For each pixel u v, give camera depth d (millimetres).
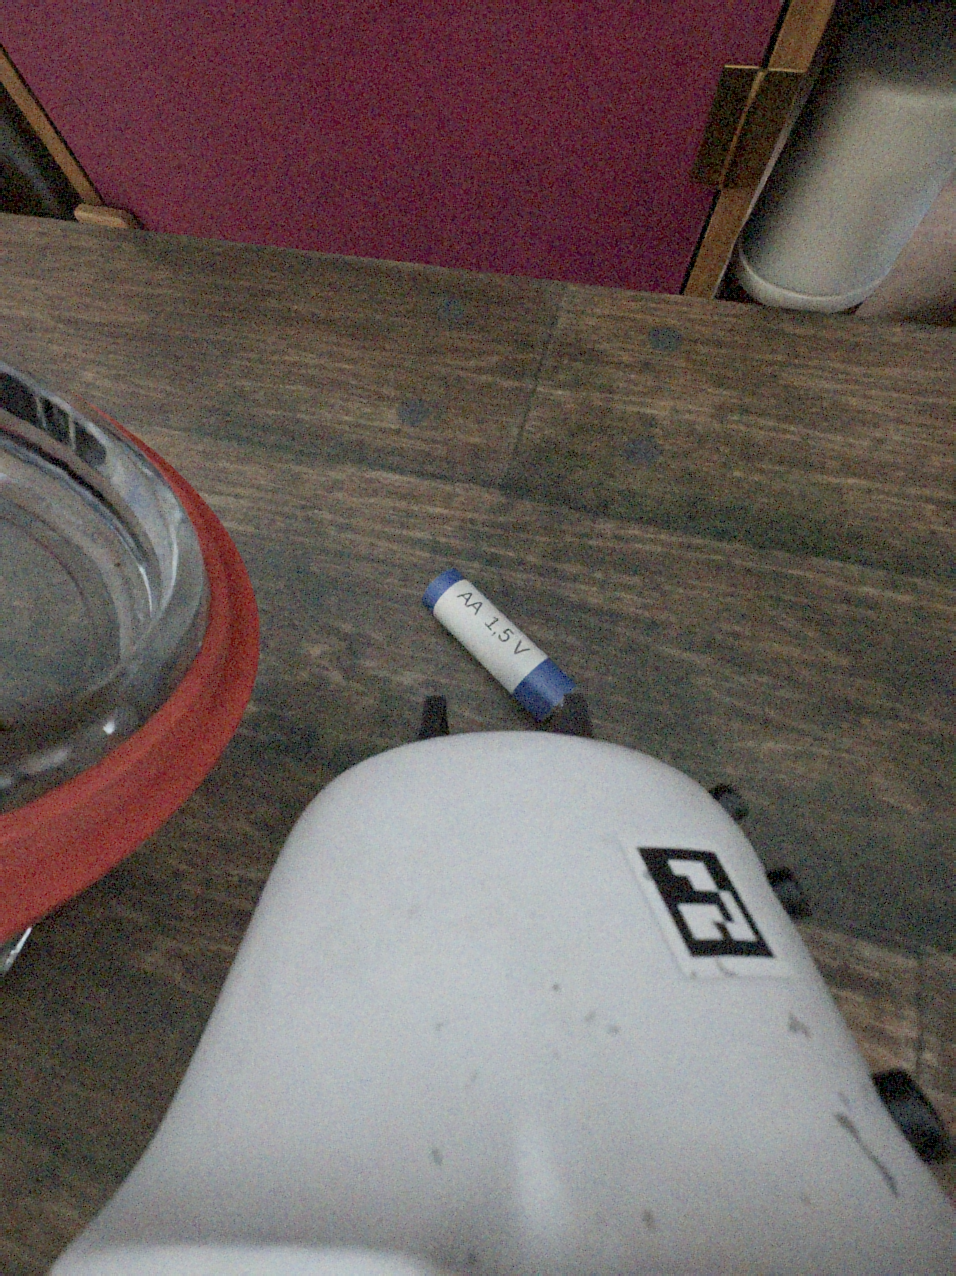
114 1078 117
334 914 51
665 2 192
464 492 159
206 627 74
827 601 139
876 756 125
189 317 195
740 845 62
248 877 128
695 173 236
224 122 275
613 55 209
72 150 316
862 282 269
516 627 132
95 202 345
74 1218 109
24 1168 113
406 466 164
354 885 53
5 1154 114
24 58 275
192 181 312
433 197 280
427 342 181
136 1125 113
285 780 135
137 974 123
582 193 257
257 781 136
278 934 53
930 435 152
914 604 136
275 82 252
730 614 140
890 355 163
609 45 206
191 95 268
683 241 264
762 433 157
